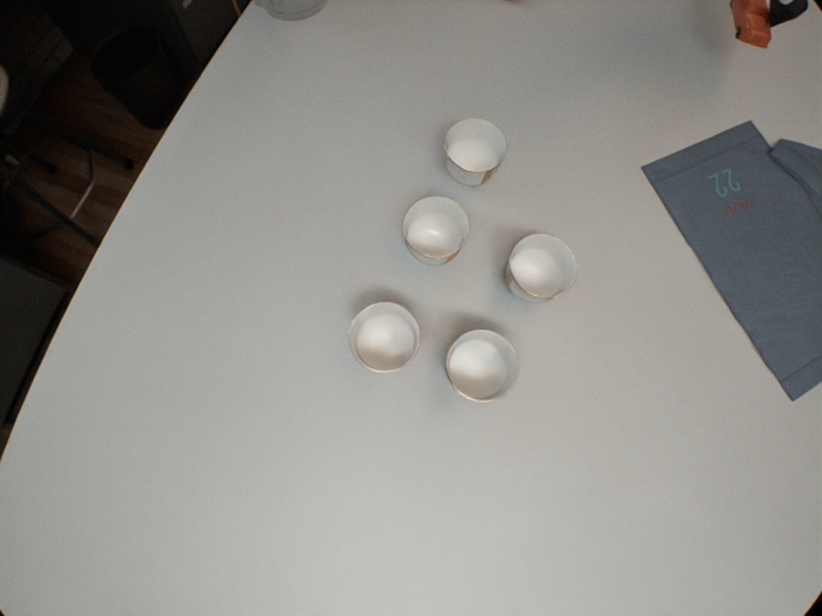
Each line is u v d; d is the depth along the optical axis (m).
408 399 0.413
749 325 0.430
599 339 0.429
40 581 0.361
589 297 0.440
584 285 0.443
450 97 0.503
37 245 1.349
